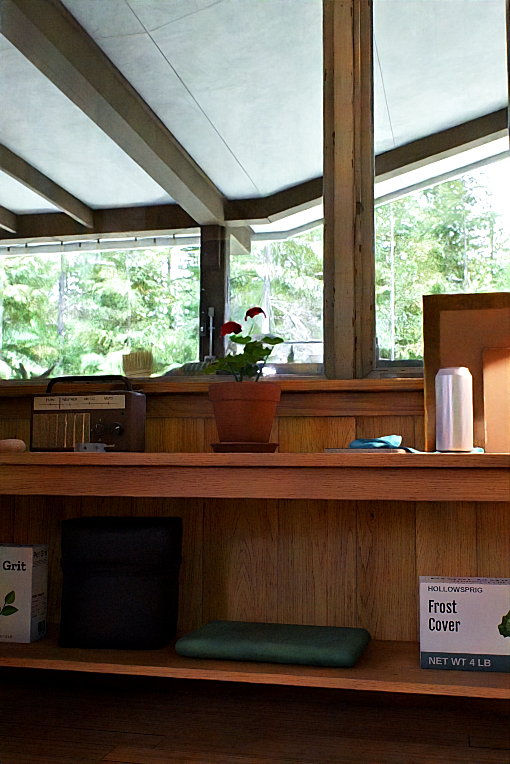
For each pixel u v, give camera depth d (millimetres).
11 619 1808
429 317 1821
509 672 1563
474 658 1576
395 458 1507
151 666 1598
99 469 1665
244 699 1967
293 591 1994
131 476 1648
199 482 1616
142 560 1744
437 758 1569
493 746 1638
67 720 1790
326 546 1987
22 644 1784
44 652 1708
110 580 1731
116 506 2115
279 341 1718
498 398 1741
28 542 2161
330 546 1984
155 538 1754
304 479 1570
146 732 1714
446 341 1818
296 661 1603
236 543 2037
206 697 1982
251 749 1613
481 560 1905
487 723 1792
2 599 1816
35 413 1885
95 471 1666
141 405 1860
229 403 1696
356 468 1550
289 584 1998
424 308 1822
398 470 1533
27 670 2115
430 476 1519
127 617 1727
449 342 1817
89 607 1734
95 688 2054
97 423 1831
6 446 1710
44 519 2157
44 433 1870
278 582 2005
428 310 1820
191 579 2054
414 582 1934
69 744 1636
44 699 1952
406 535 1948
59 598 2127
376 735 1706
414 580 1934
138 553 1740
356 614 1958
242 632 1745
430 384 1834
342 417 2007
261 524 2027
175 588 1824
